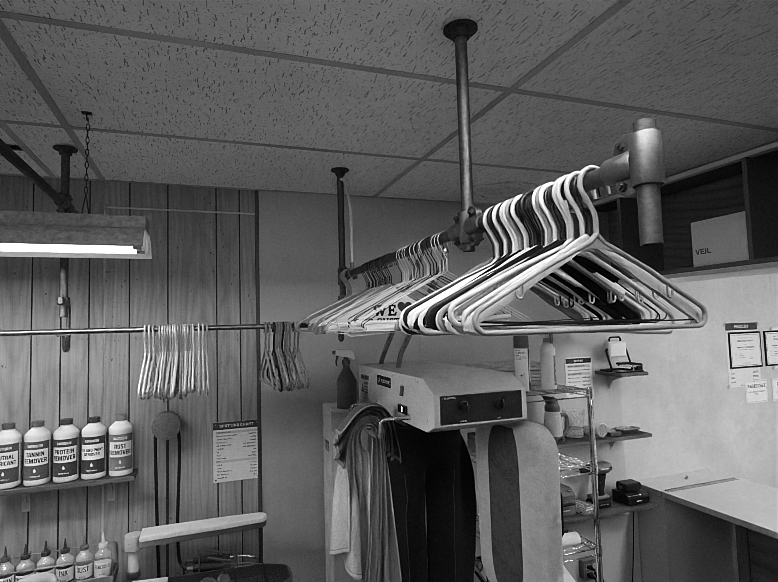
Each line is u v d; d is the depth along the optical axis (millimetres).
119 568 2080
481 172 2196
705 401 3226
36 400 2026
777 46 1226
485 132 1737
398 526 1960
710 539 2894
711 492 2759
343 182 2027
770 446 3392
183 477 2185
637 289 811
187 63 1231
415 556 1953
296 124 1615
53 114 1496
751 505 2555
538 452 1629
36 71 1250
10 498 1974
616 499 2832
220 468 2234
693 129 1768
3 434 1906
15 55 1173
